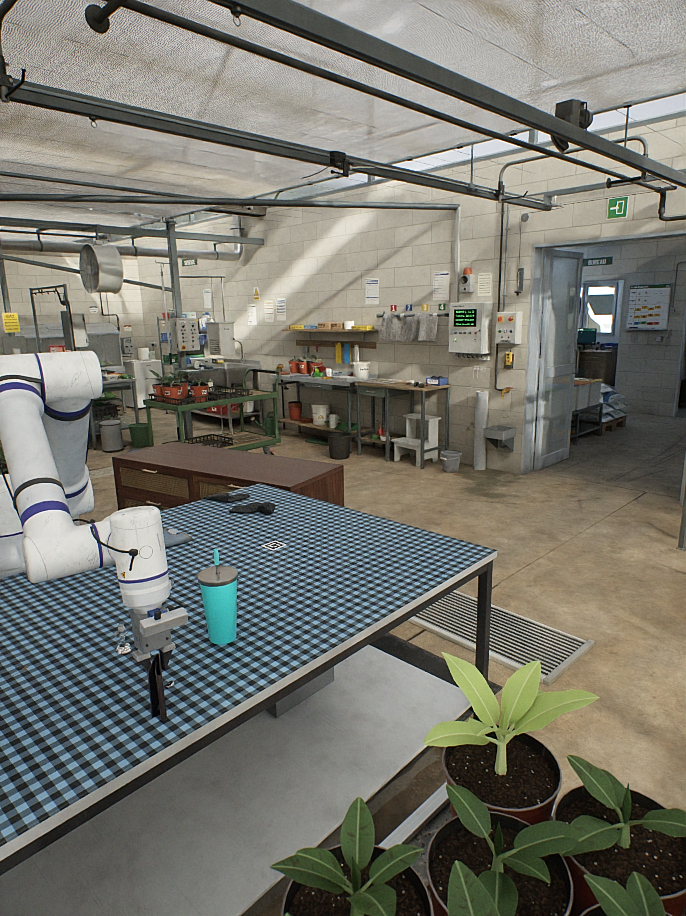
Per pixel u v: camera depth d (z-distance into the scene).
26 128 3.690
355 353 7.227
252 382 8.942
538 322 5.694
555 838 0.787
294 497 2.684
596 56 2.814
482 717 0.956
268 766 1.905
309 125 3.750
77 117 3.504
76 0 2.215
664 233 4.675
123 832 1.674
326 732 2.053
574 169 5.066
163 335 10.581
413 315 6.412
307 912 0.751
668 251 8.476
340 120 3.688
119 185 5.408
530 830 0.801
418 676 2.354
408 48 2.689
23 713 1.260
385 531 2.248
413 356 6.675
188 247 9.486
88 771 1.096
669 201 4.609
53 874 1.552
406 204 5.751
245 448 6.173
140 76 2.910
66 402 1.617
